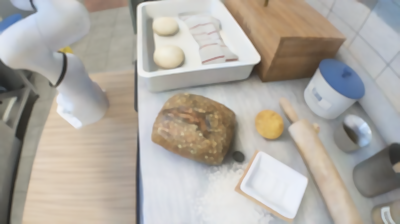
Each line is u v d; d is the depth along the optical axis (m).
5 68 1.315
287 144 0.413
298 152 0.402
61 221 0.417
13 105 1.256
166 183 0.351
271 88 0.512
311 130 0.374
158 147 0.394
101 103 0.613
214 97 0.481
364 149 0.410
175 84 0.469
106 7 2.628
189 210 0.325
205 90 0.493
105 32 2.185
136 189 0.504
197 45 0.598
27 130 1.325
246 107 0.469
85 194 0.471
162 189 0.344
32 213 0.412
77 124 0.591
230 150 0.399
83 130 0.590
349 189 0.350
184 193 0.342
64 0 0.354
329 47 0.449
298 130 0.383
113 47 1.999
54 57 0.423
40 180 0.474
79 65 0.476
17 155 1.172
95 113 0.597
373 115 0.457
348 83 0.392
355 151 0.407
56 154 0.531
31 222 0.397
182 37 0.622
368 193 0.324
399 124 0.372
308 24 0.438
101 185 0.492
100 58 1.883
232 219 0.317
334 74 0.406
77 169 0.511
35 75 1.712
